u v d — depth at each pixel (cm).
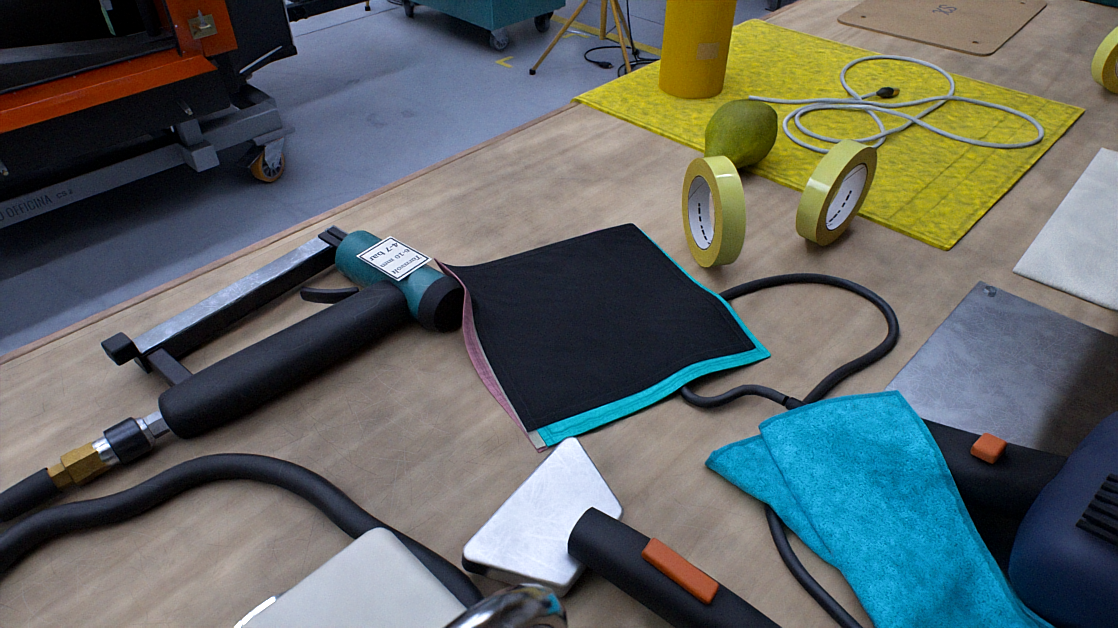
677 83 87.0
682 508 44.2
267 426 49.1
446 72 321.9
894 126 82.1
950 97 86.0
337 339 51.6
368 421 49.4
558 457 44.0
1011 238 66.0
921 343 55.4
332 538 42.6
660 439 48.2
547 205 70.2
